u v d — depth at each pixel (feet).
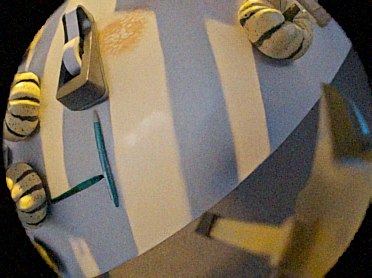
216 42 0.742
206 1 0.720
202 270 3.494
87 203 0.728
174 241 3.365
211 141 0.768
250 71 0.766
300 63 0.793
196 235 3.402
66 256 0.725
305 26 0.493
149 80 0.726
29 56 0.615
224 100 0.762
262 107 0.782
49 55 0.646
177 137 0.753
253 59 0.764
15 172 0.465
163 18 0.708
